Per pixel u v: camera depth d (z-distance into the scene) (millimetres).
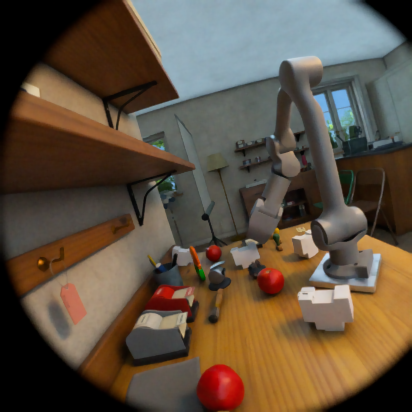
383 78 3124
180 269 791
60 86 428
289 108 514
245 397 244
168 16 1595
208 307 493
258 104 3591
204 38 2045
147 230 720
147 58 509
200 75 2825
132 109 786
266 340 343
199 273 631
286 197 3723
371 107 3638
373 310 329
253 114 3605
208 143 3630
